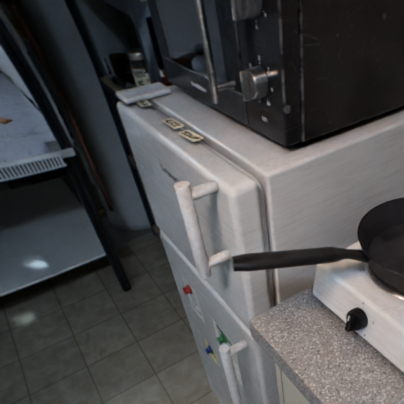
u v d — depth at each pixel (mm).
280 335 634
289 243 687
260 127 643
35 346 1858
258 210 607
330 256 546
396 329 542
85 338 1878
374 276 606
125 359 1776
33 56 1953
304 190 641
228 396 1320
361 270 624
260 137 677
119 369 1738
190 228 594
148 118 775
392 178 763
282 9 494
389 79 657
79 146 2210
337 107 623
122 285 2067
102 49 1906
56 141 1551
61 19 1807
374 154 695
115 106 2046
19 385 1706
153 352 1798
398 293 576
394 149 720
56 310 2025
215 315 962
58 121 1522
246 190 574
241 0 509
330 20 538
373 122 699
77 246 2014
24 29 1814
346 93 619
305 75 559
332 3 528
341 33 558
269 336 633
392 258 617
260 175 597
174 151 680
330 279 628
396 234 662
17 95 2011
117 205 2398
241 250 633
